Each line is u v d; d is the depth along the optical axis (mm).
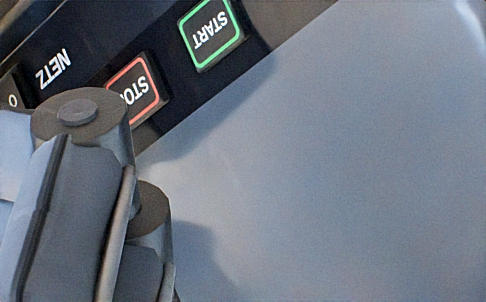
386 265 372
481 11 335
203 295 424
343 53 367
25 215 145
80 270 140
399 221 366
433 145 353
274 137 390
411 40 351
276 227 397
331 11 367
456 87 345
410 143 358
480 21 336
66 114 161
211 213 414
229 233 411
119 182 158
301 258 393
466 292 356
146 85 418
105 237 151
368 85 363
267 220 399
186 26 401
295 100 382
